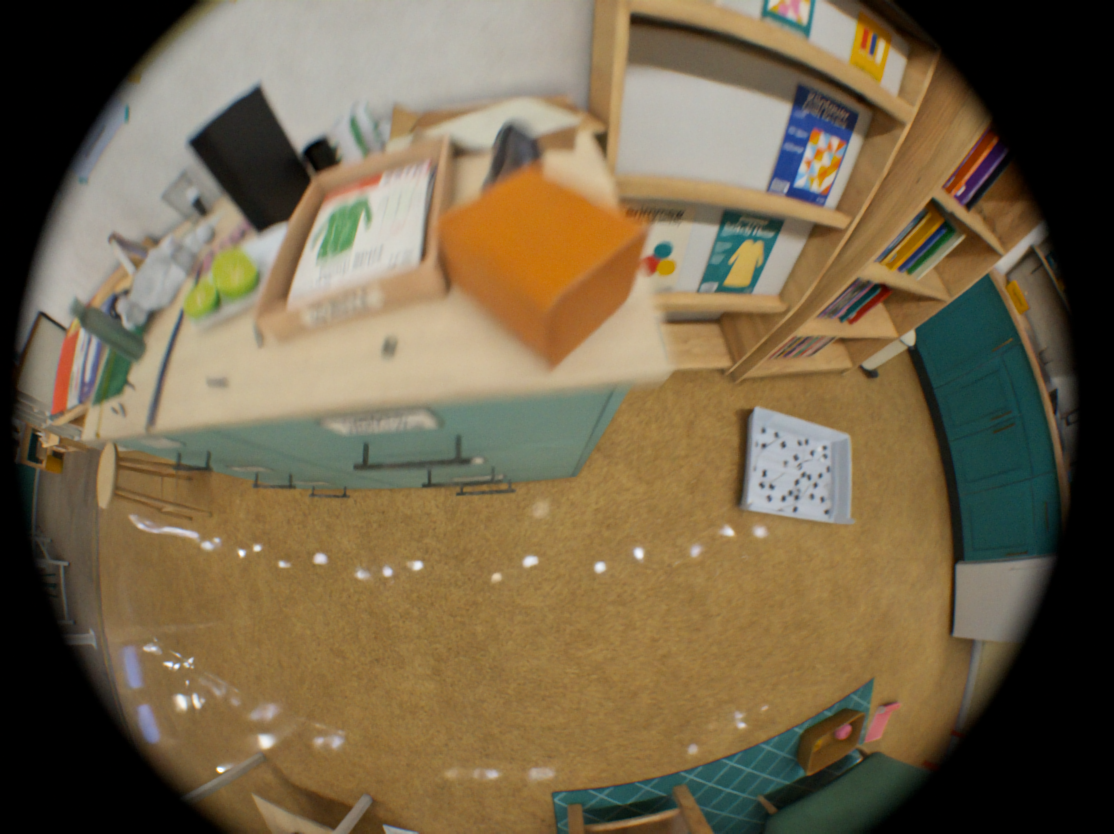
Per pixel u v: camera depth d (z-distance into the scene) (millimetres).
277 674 865
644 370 248
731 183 531
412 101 435
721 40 296
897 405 1235
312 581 1042
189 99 196
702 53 305
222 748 585
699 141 460
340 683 888
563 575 1068
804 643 891
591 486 1174
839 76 211
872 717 635
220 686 772
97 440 252
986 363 703
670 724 830
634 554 1085
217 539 1074
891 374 1303
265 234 309
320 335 270
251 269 274
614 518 1132
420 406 333
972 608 569
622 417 1260
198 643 846
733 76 331
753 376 1290
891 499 1063
